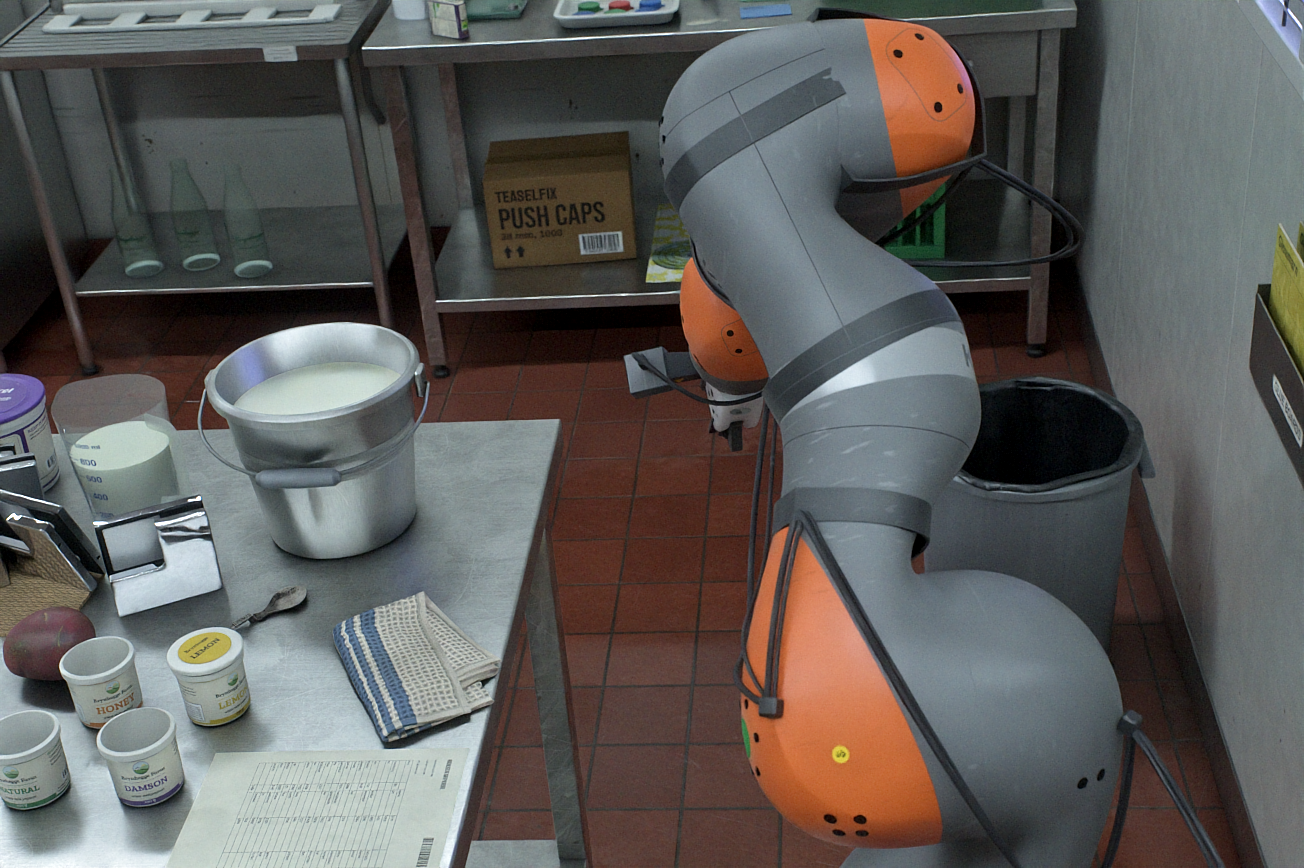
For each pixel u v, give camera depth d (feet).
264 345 6.447
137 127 14.929
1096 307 12.659
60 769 5.289
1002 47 11.934
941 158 4.060
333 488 6.118
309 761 5.357
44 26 13.222
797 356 3.816
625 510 11.740
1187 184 9.387
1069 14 11.711
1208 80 8.838
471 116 14.649
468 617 5.936
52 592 6.247
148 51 12.630
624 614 10.720
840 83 3.919
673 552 11.262
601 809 9.239
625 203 13.403
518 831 9.147
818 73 3.922
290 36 12.761
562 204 13.401
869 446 3.712
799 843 8.911
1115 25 11.603
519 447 6.899
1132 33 10.972
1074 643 3.634
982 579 3.722
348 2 13.411
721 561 11.131
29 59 12.731
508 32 12.250
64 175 15.024
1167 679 9.808
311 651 5.842
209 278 13.817
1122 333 11.562
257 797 5.235
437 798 5.164
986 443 9.763
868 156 3.961
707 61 4.000
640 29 12.082
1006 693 3.526
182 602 6.151
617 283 13.275
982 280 12.838
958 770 3.521
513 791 9.415
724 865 8.819
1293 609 7.460
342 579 6.195
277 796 5.232
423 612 5.873
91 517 6.692
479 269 13.688
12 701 5.742
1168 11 9.828
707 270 4.752
